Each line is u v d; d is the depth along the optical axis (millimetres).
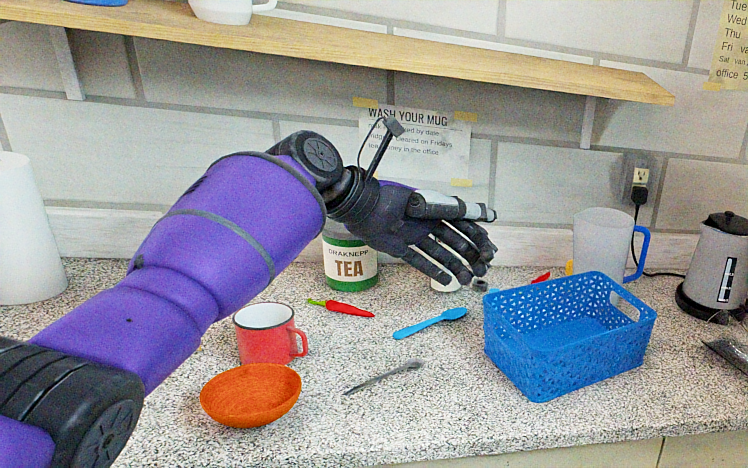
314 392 956
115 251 1153
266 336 948
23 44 980
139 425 836
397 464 933
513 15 1196
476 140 1293
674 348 1272
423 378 1035
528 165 1357
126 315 568
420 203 986
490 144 1307
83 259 1137
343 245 1164
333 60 946
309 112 1163
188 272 635
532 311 1187
